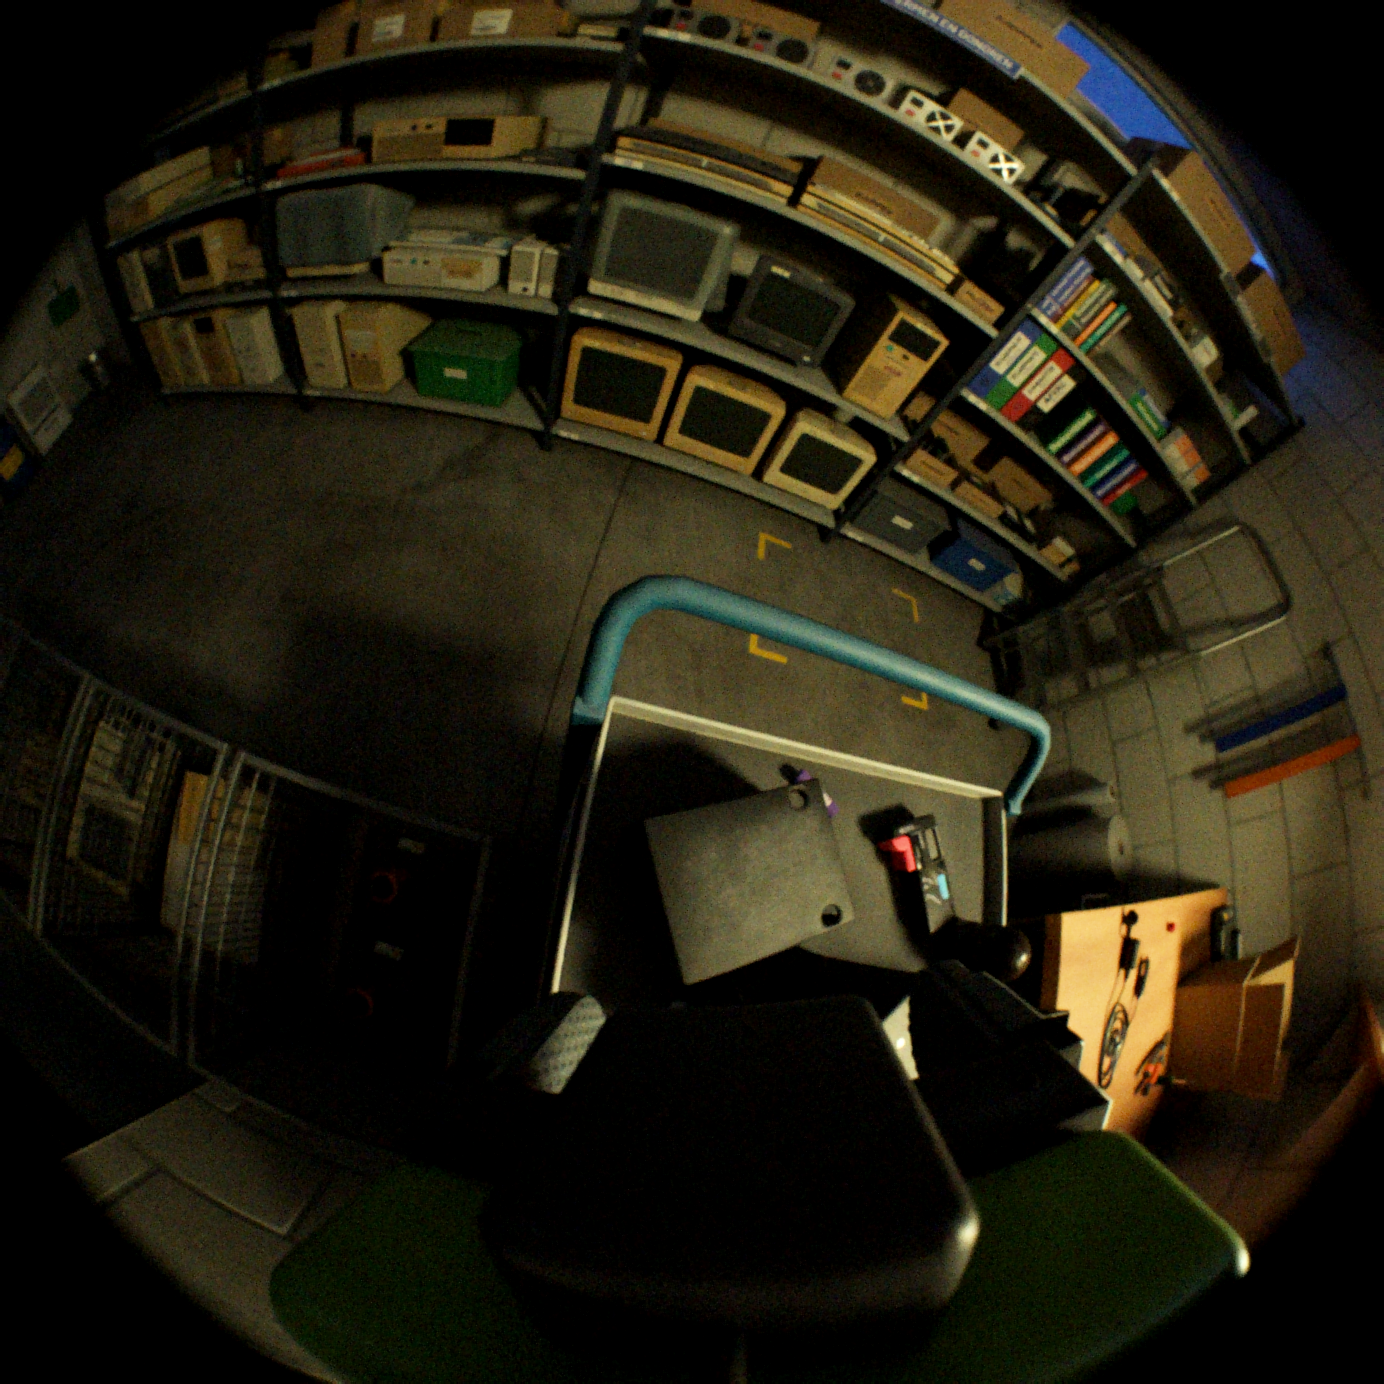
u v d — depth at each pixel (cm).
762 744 38.6
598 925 29.8
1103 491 122.2
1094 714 151.3
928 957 36.6
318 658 103.3
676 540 157.6
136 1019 22.3
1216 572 97.2
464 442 145.4
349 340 103.4
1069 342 78.5
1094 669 155.1
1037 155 48.8
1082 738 155.2
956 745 167.4
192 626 88.5
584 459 159.3
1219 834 84.4
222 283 63.1
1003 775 171.9
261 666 95.6
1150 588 124.8
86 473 71.8
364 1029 75.1
